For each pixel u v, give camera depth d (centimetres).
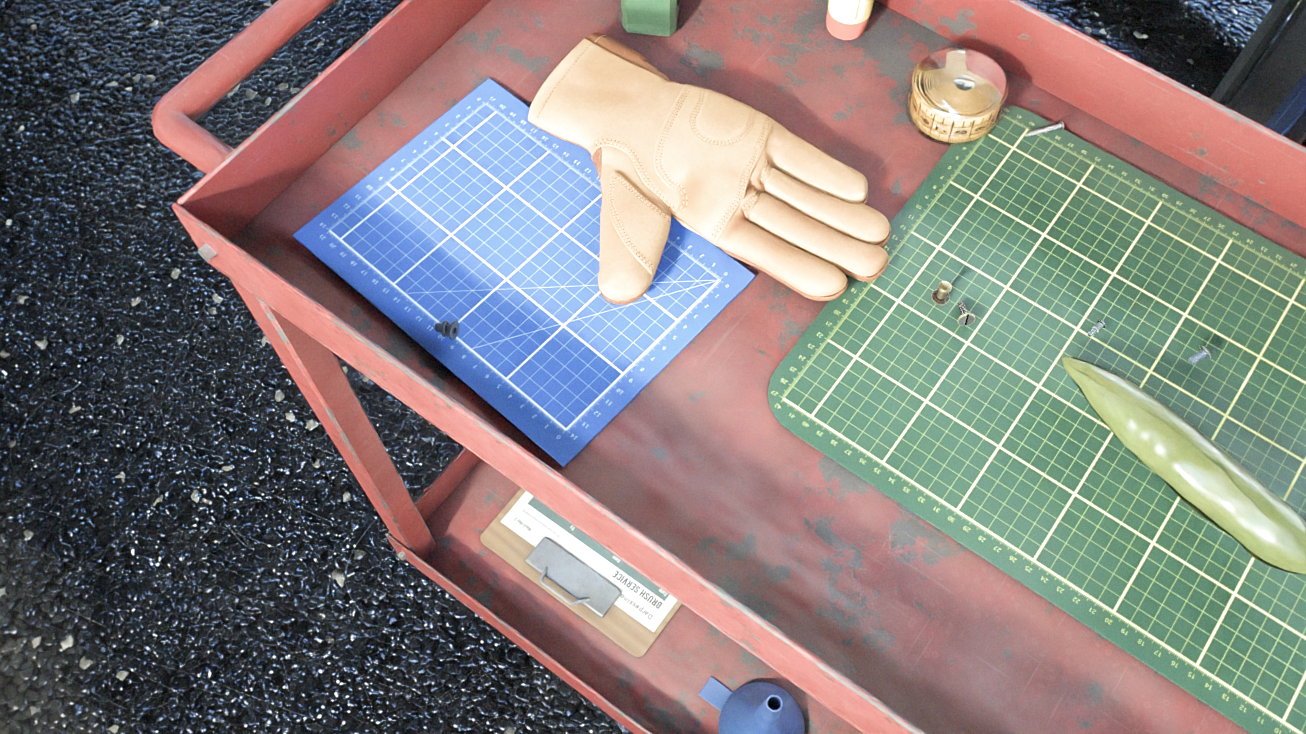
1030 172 77.4
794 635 63.5
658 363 70.5
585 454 68.1
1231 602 64.5
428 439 153.5
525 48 81.8
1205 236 75.3
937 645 63.4
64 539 146.6
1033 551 65.6
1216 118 73.6
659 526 66.2
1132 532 66.2
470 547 130.6
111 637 141.2
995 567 65.4
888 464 67.8
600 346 71.0
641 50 81.9
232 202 72.3
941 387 70.1
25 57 181.2
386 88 79.0
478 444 65.9
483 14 83.1
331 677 139.5
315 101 73.5
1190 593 64.7
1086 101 79.1
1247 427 69.3
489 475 134.5
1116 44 186.1
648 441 68.5
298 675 139.6
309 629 142.1
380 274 73.0
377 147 77.7
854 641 63.4
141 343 159.2
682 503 66.8
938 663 63.0
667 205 73.8
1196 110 74.1
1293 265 74.4
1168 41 186.5
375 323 71.8
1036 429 69.0
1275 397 70.2
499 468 67.2
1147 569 65.2
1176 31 187.5
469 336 71.1
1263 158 73.7
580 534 131.1
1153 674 62.9
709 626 127.1
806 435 68.6
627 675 124.5
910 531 66.3
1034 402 69.8
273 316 77.7
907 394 69.9
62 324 160.3
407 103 79.4
